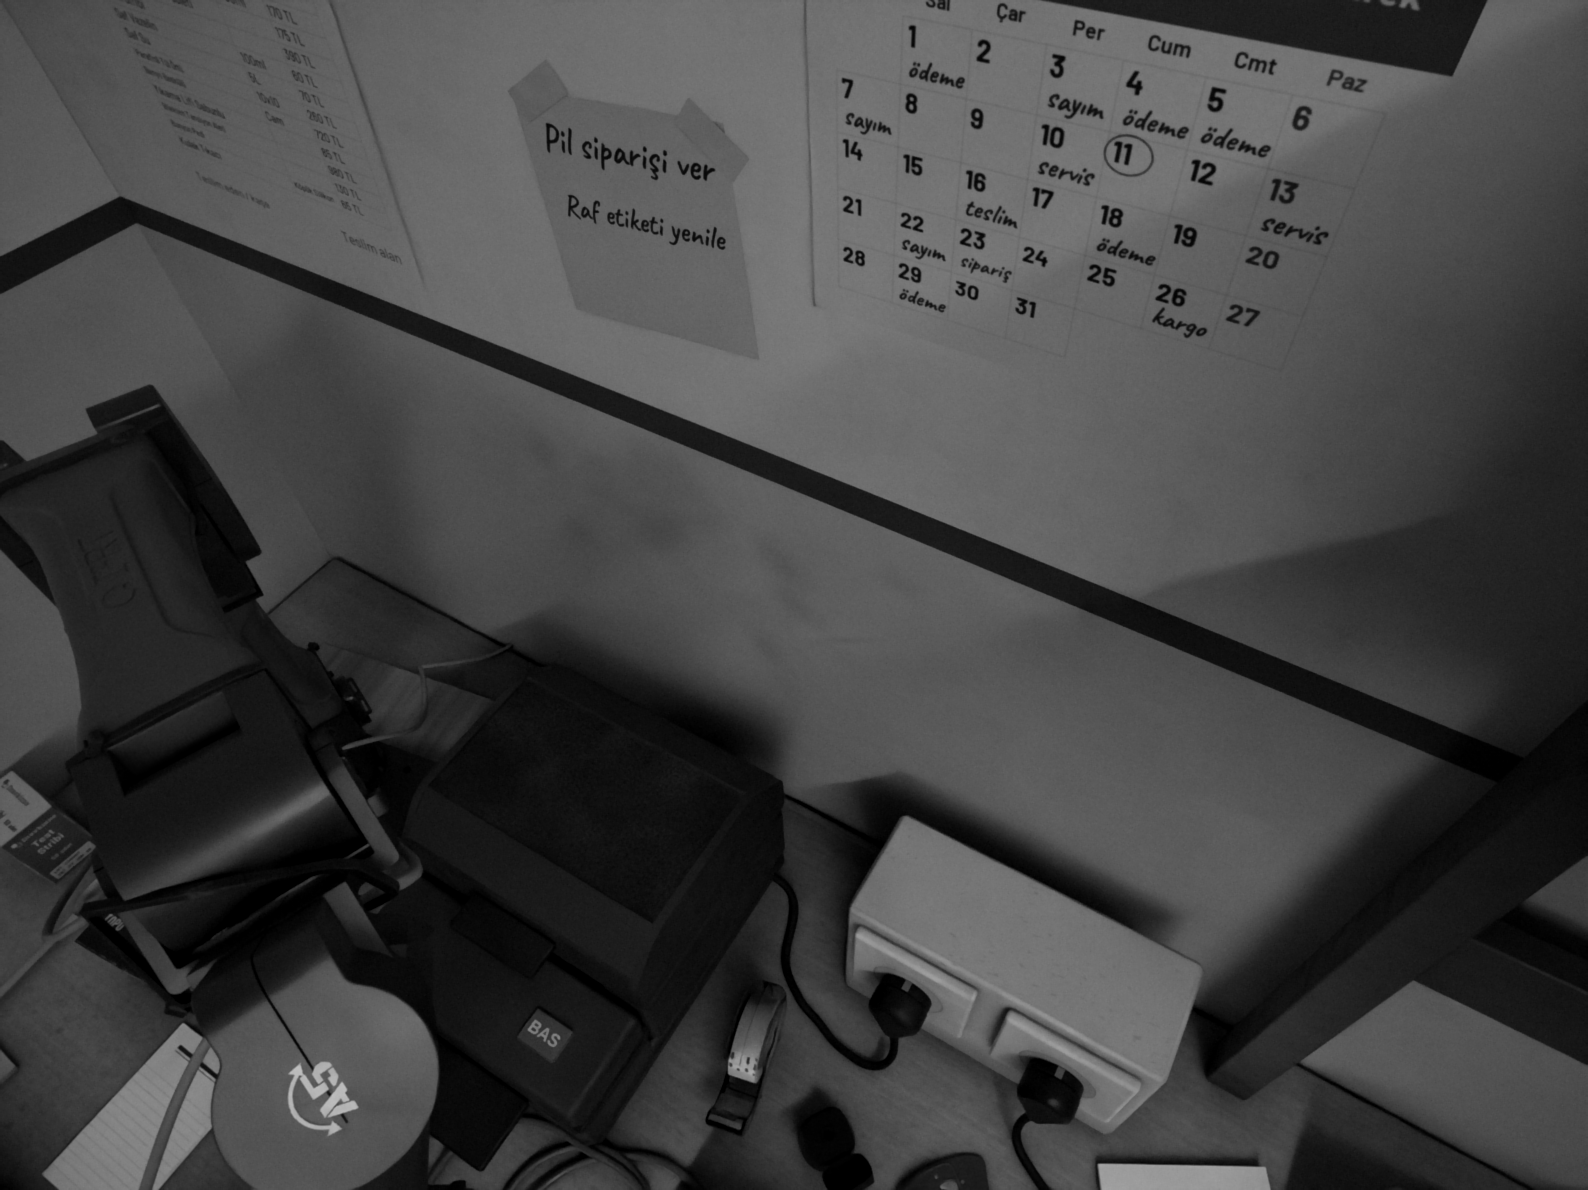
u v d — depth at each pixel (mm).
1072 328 397
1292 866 566
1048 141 349
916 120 369
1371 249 318
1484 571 377
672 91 419
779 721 775
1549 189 284
